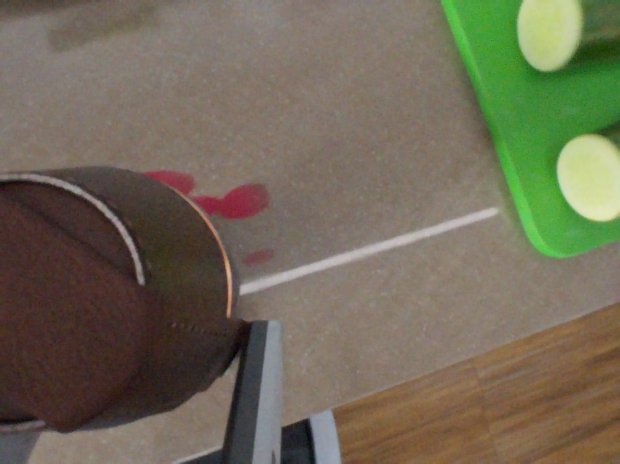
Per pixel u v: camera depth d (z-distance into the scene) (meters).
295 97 0.235
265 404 0.090
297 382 0.219
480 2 0.245
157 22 0.230
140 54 0.227
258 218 0.225
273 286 0.222
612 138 0.203
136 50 0.227
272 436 0.083
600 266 0.247
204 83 0.230
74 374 0.057
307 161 0.232
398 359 0.227
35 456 0.200
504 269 0.240
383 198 0.235
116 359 0.058
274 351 0.106
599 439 1.193
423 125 0.243
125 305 0.059
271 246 0.225
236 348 0.118
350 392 0.222
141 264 0.060
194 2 0.234
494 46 0.243
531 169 0.237
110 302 0.059
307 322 0.223
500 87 0.241
